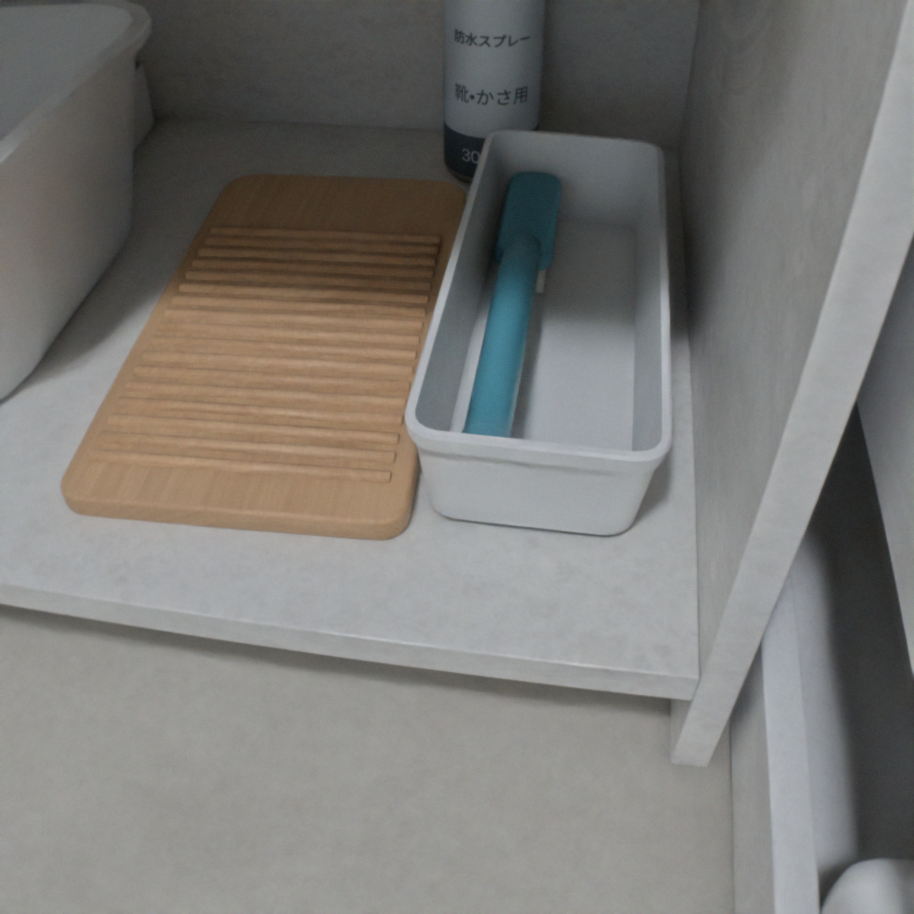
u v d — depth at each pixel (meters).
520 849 0.356
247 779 0.375
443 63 0.555
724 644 0.319
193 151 0.625
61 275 0.458
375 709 0.400
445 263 0.503
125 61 0.448
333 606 0.358
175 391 0.425
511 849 0.356
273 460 0.396
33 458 0.413
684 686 0.340
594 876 0.348
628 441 0.418
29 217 0.409
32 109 0.539
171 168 0.608
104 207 0.490
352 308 0.470
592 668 0.340
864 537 0.447
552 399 0.439
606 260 0.523
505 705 0.402
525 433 0.422
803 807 0.290
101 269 0.507
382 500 0.380
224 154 0.621
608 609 0.358
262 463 0.391
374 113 0.643
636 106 0.613
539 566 0.372
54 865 0.345
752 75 0.348
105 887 0.340
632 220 0.544
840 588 0.425
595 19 0.575
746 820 0.329
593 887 0.345
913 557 0.237
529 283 0.436
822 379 0.236
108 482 0.386
